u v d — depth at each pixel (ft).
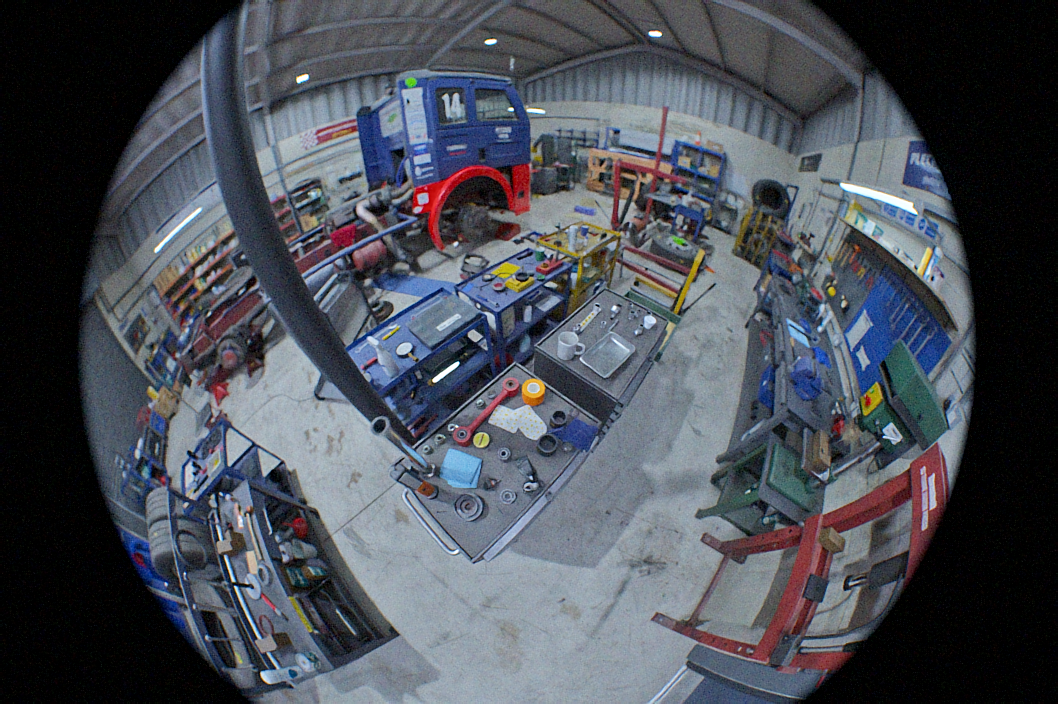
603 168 20.812
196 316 6.080
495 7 5.972
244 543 1.566
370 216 8.945
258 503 2.359
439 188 8.950
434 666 2.076
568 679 1.968
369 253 8.810
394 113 7.495
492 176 10.276
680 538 4.052
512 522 2.076
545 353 3.573
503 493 2.276
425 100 6.109
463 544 1.931
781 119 7.866
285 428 5.669
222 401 5.852
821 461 1.838
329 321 5.593
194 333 4.663
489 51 12.843
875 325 1.964
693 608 2.746
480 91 9.153
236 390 6.367
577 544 4.273
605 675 1.939
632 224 13.864
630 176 19.520
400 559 3.847
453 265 11.843
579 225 8.339
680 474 5.147
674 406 6.507
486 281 5.902
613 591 3.449
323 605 2.255
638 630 2.676
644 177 19.866
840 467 1.614
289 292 1.284
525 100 23.513
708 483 4.858
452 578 3.702
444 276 11.154
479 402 3.035
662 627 2.601
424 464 2.221
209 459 1.987
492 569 3.909
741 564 3.151
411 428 5.656
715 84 9.937
